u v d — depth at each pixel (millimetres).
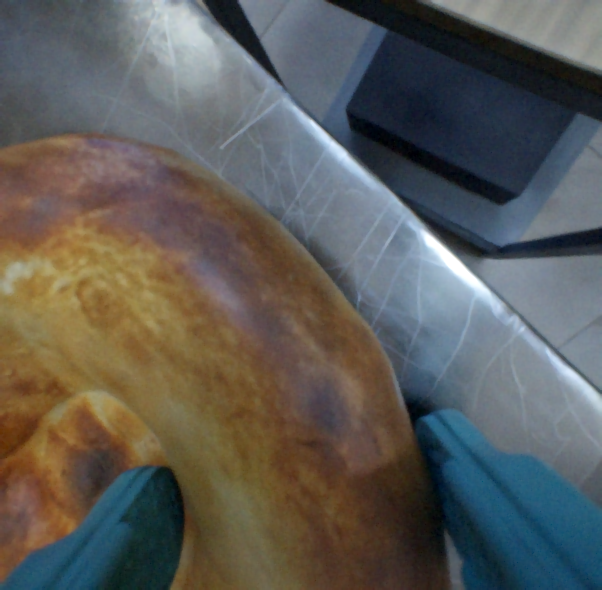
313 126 102
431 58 638
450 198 744
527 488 54
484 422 98
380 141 749
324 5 915
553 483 55
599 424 92
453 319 98
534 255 587
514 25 190
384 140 729
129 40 114
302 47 938
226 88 108
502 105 618
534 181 704
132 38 114
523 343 94
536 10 187
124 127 117
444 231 894
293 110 103
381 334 103
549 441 95
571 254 479
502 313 95
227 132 109
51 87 123
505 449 98
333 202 103
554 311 851
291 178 105
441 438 73
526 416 96
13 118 128
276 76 503
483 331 96
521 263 858
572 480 94
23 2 122
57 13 119
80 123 121
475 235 755
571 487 54
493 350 96
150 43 112
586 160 809
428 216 774
